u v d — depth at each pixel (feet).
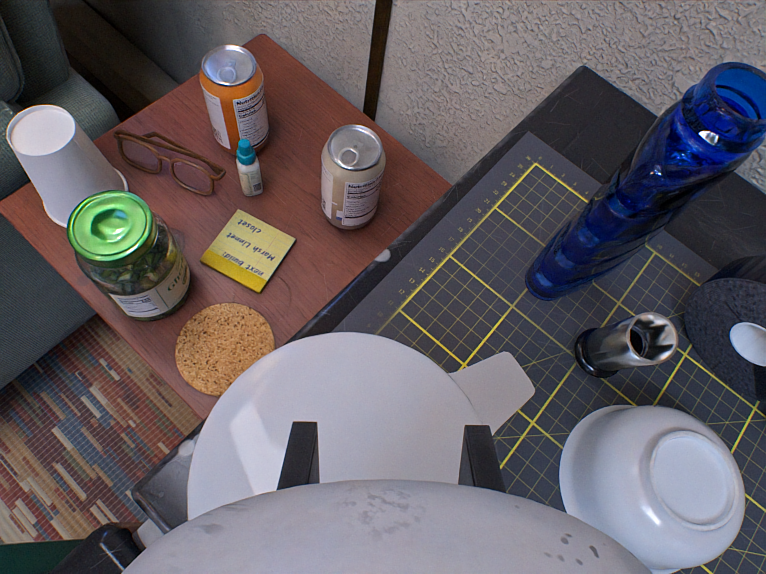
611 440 0.901
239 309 1.918
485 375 0.587
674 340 0.859
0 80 1.919
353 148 1.787
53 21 2.172
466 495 0.201
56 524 3.244
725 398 1.086
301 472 0.269
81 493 3.326
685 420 0.906
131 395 3.587
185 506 0.906
